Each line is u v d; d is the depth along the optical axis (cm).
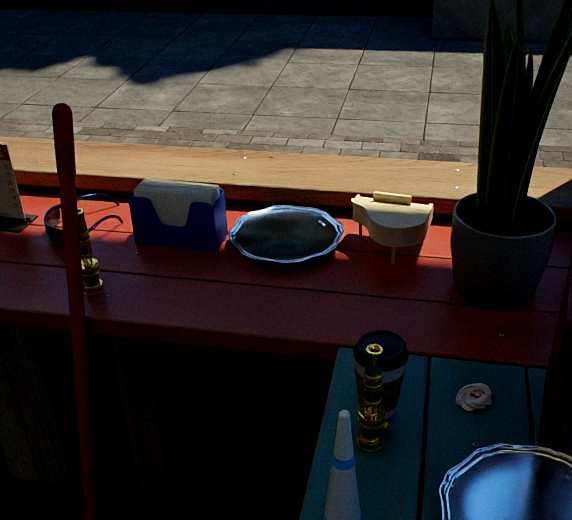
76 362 114.2
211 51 553.5
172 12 657.0
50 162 150.9
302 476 182.9
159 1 654.6
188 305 115.6
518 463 84.4
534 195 131.7
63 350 176.7
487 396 94.1
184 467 190.6
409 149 392.0
